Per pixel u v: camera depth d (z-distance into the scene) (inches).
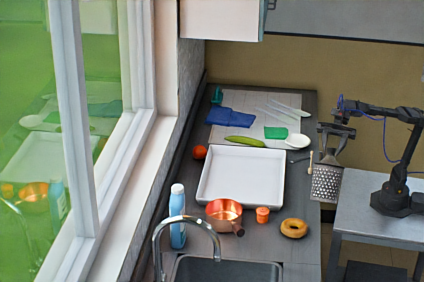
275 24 130.34
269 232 93.65
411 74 131.68
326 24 128.86
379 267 120.57
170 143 102.11
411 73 131.57
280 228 94.50
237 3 97.94
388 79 133.00
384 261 141.04
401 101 135.13
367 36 128.92
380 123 138.45
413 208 103.89
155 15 99.38
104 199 83.09
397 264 140.06
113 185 85.96
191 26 100.83
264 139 117.36
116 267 74.78
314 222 95.80
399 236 98.62
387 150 141.59
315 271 86.16
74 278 69.74
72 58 64.23
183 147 112.16
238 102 130.29
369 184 111.49
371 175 114.03
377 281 117.09
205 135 118.43
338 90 135.86
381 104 136.13
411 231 99.71
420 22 125.74
